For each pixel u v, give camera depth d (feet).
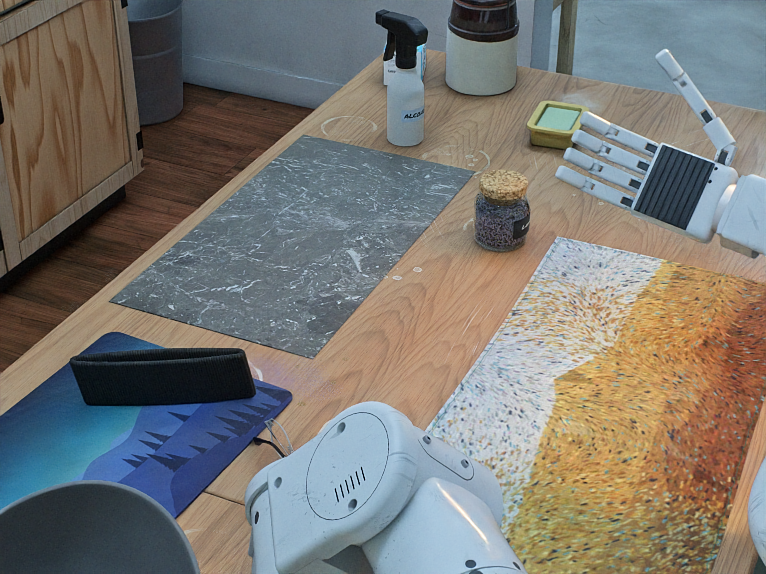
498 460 4.358
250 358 4.847
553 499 4.199
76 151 10.707
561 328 5.008
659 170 4.325
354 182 5.989
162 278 5.300
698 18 15.678
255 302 5.155
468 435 4.469
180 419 4.531
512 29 6.654
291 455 2.561
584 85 6.905
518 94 6.807
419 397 4.653
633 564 3.954
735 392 4.676
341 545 2.399
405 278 5.312
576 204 5.830
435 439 2.499
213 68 13.806
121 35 10.873
